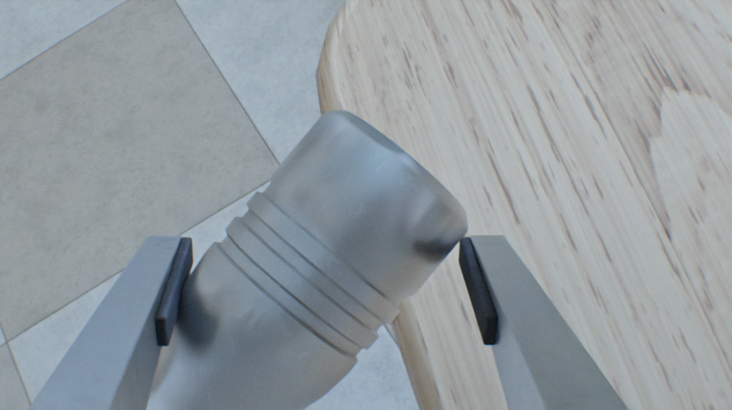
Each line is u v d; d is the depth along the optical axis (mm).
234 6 901
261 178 796
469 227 240
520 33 268
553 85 257
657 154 241
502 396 217
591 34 264
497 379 220
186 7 913
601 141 246
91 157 841
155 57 887
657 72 253
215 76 861
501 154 249
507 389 136
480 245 168
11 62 925
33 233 812
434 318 230
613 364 216
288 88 838
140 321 134
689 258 225
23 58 924
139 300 141
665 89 250
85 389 113
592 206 237
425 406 223
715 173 235
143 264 156
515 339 130
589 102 253
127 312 137
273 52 862
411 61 270
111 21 924
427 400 222
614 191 238
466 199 245
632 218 233
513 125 253
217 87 854
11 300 781
